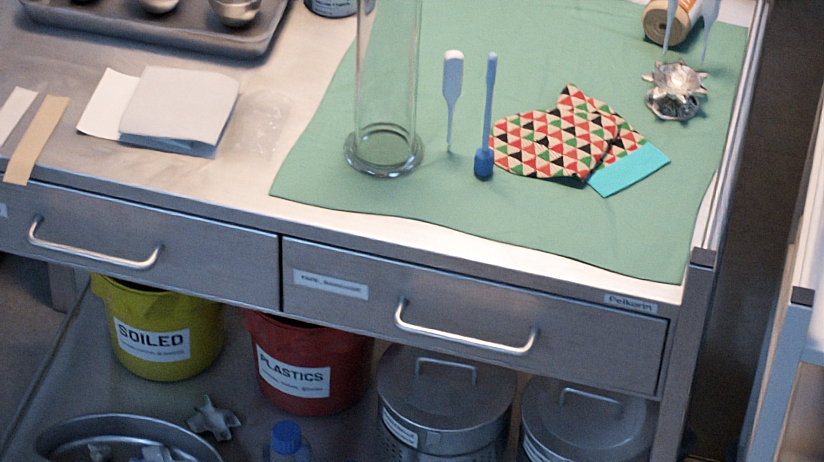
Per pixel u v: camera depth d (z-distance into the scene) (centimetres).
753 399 258.6
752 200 249.6
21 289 304.7
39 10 207.1
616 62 207.4
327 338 242.0
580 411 238.9
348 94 202.4
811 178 205.0
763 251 254.9
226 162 194.9
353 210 190.4
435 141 197.8
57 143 196.1
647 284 185.1
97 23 206.5
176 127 195.2
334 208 190.6
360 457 250.8
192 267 198.0
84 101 200.7
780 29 230.5
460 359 244.3
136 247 198.2
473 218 190.3
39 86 202.1
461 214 190.6
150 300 244.6
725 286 260.9
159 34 205.6
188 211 192.6
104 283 246.7
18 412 247.5
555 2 214.2
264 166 194.7
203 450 247.2
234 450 250.9
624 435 236.7
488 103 188.2
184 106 197.4
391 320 195.4
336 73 204.7
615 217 191.0
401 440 242.2
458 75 189.6
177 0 209.5
